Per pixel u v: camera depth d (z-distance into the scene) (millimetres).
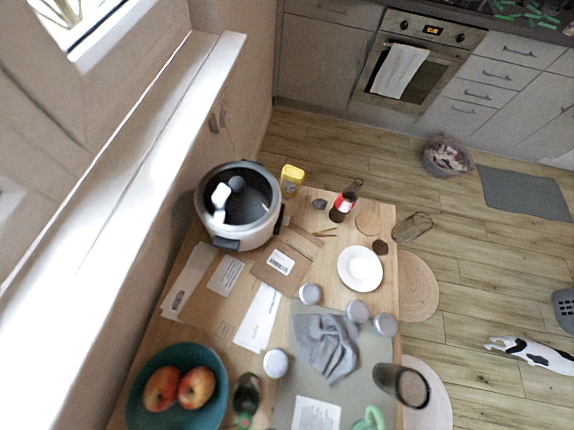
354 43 1466
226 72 624
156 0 505
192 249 680
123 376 573
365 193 1739
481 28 1259
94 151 453
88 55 389
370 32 1397
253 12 972
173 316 596
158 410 462
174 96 563
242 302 625
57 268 365
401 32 1335
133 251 389
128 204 426
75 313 341
